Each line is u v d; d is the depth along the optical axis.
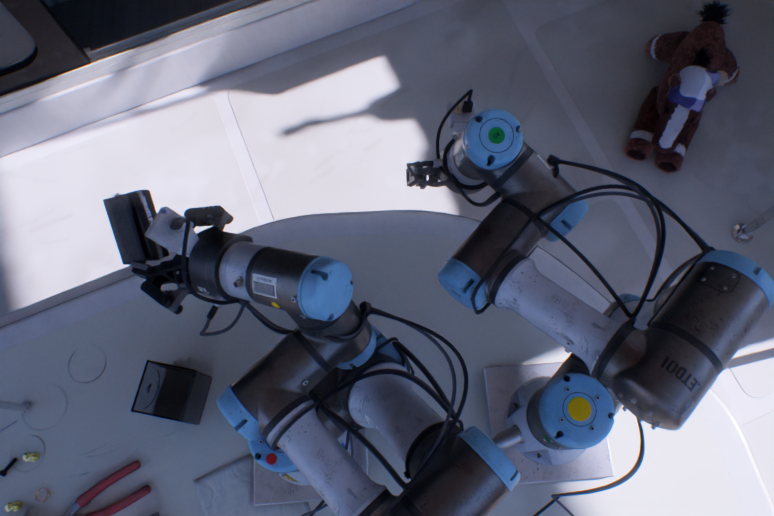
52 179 1.954
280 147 1.962
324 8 1.959
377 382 0.771
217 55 1.958
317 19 1.991
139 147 1.979
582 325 0.618
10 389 1.028
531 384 0.946
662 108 1.757
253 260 0.661
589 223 1.848
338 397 0.801
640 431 0.817
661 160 1.847
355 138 1.963
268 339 1.040
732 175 1.880
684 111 1.704
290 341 0.688
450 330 1.034
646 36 2.043
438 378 1.010
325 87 2.025
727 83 1.950
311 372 0.682
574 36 2.053
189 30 1.833
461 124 0.854
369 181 1.915
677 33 1.901
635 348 0.588
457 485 0.620
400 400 0.738
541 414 0.788
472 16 2.091
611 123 1.948
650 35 2.044
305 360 0.678
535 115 1.966
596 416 0.773
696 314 0.584
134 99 1.987
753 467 0.953
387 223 1.098
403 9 2.112
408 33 2.079
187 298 1.067
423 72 2.030
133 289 1.076
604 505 0.943
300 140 1.967
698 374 0.567
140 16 1.877
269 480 0.957
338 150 1.952
